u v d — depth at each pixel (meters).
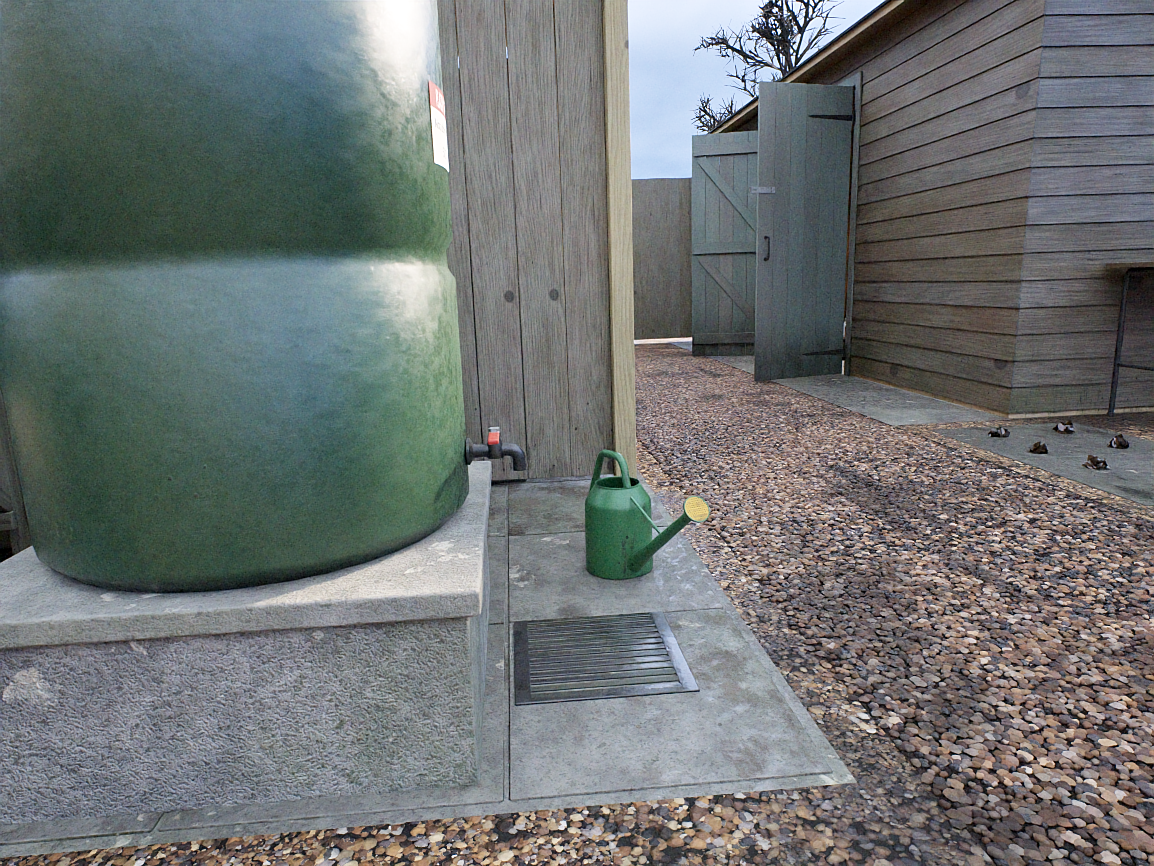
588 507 1.865
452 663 1.070
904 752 1.159
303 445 1.036
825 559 1.941
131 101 0.898
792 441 3.298
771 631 1.567
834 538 2.086
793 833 1.001
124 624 0.998
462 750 1.100
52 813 1.067
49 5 0.874
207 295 0.956
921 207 4.275
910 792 1.071
